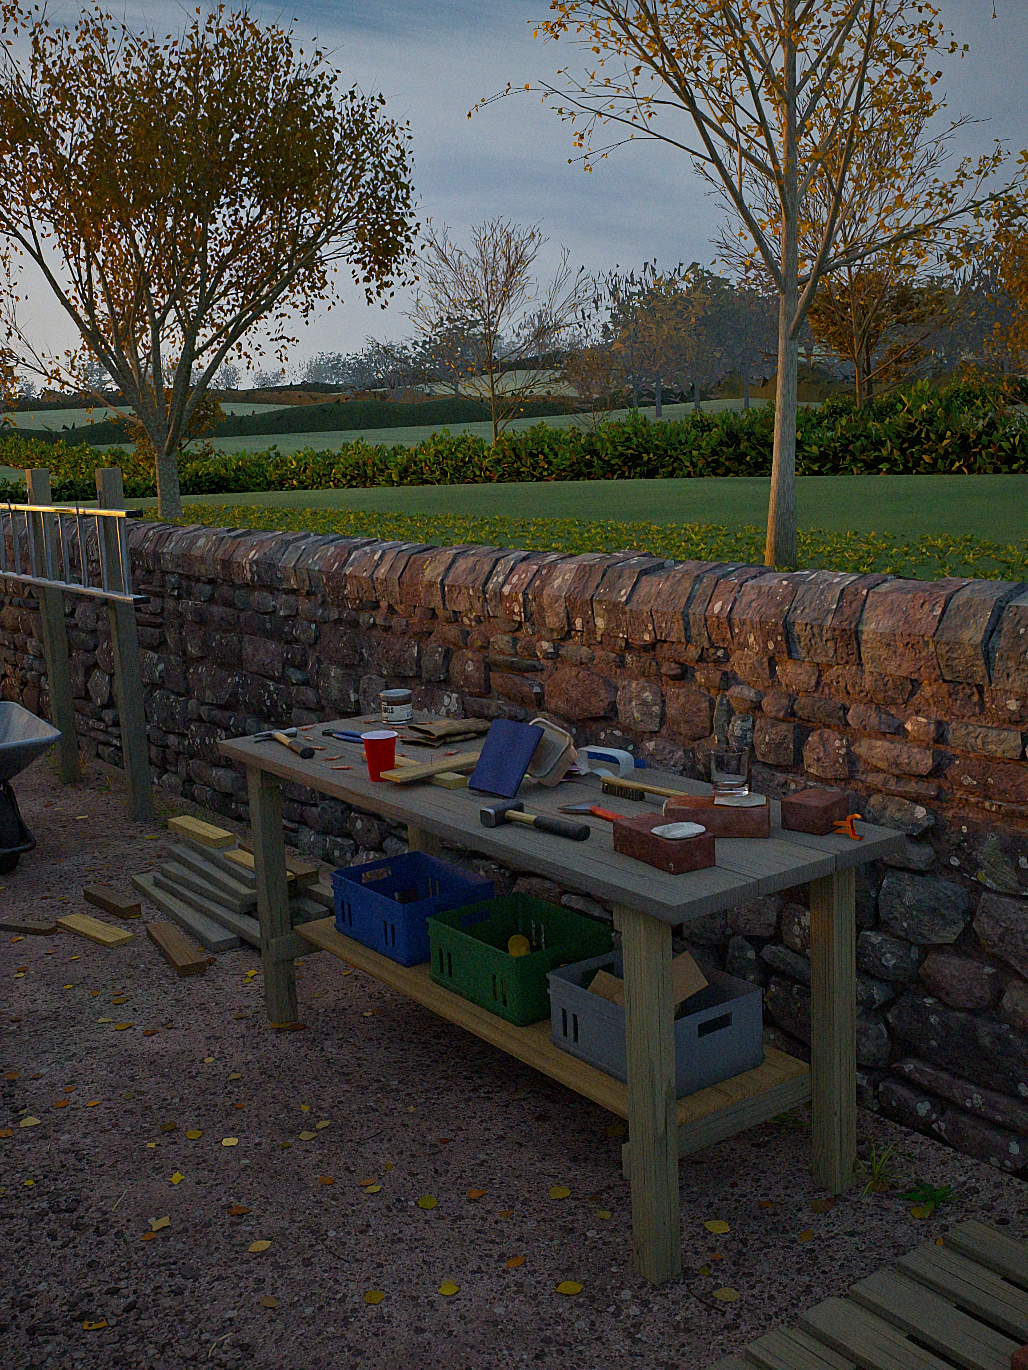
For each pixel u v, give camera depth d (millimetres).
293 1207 3239
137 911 5279
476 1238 3080
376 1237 3102
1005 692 3115
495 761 3465
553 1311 2814
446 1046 4040
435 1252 3035
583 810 3235
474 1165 3384
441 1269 2973
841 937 3082
